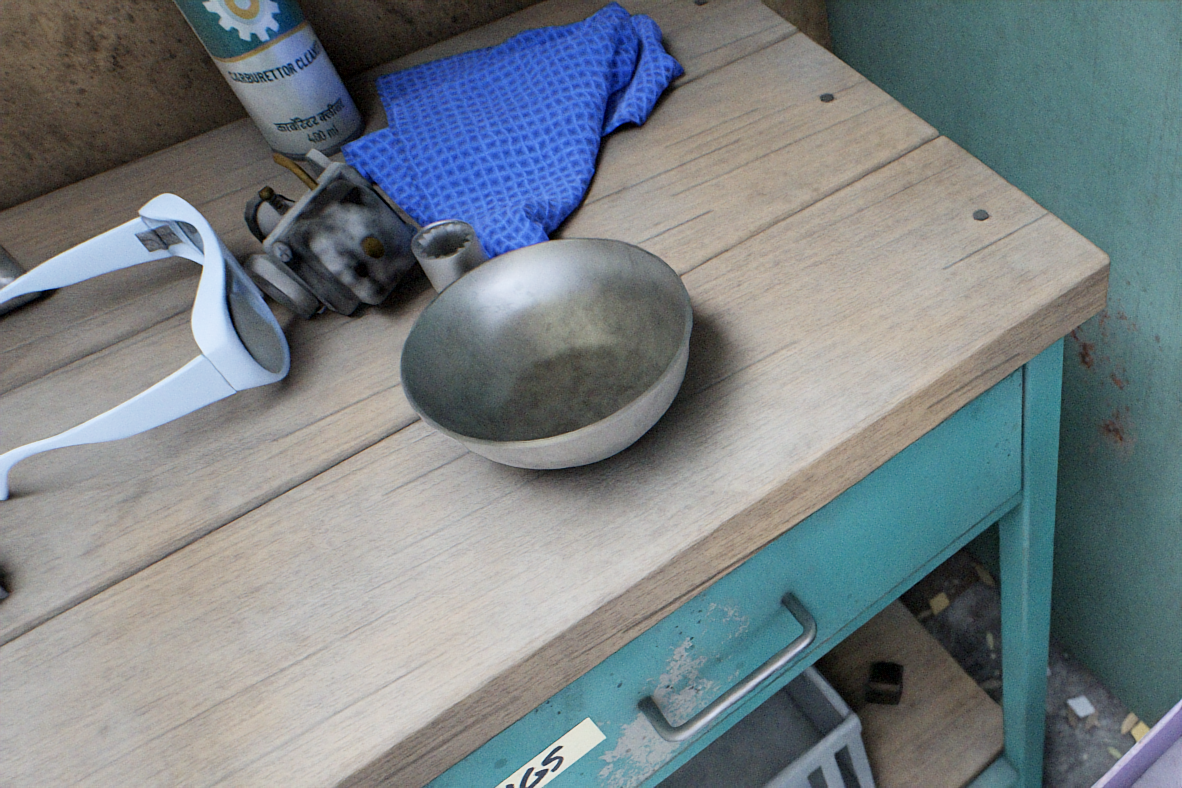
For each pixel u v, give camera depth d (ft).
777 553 1.864
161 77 2.069
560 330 1.763
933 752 3.836
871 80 3.111
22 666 1.430
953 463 2.124
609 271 1.738
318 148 2.082
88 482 1.614
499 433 1.650
